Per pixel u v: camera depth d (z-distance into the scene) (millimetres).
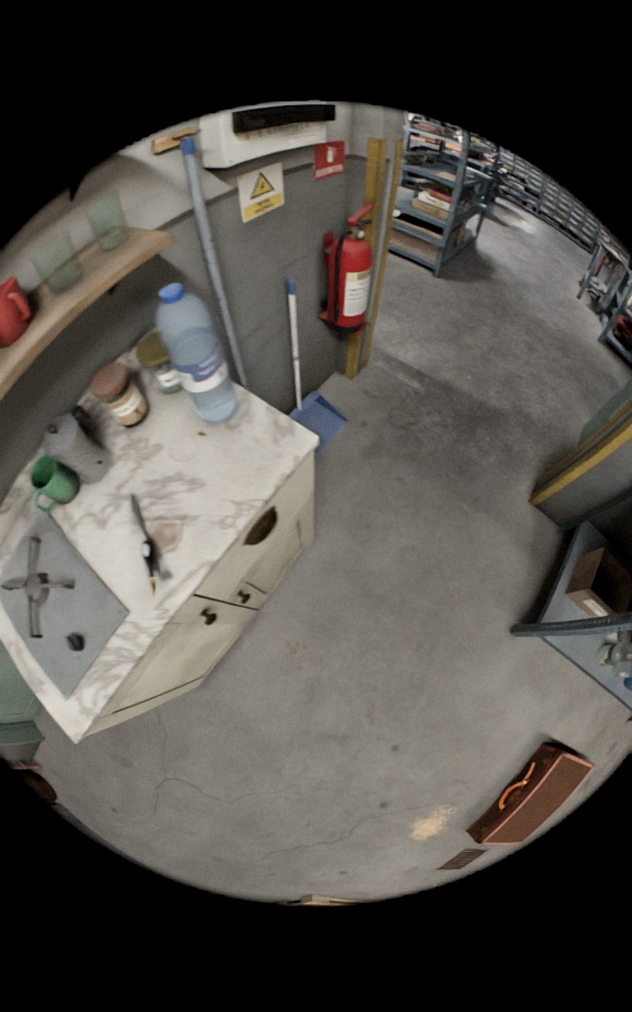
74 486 634
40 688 513
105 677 535
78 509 639
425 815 1111
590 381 1881
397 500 1597
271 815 1131
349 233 887
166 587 594
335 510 1582
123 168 306
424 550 1524
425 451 1677
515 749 1201
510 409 1769
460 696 1313
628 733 1080
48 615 560
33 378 508
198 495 649
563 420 1760
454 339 1927
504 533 1545
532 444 1700
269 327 1102
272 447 679
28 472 607
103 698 521
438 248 1957
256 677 1353
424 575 1488
